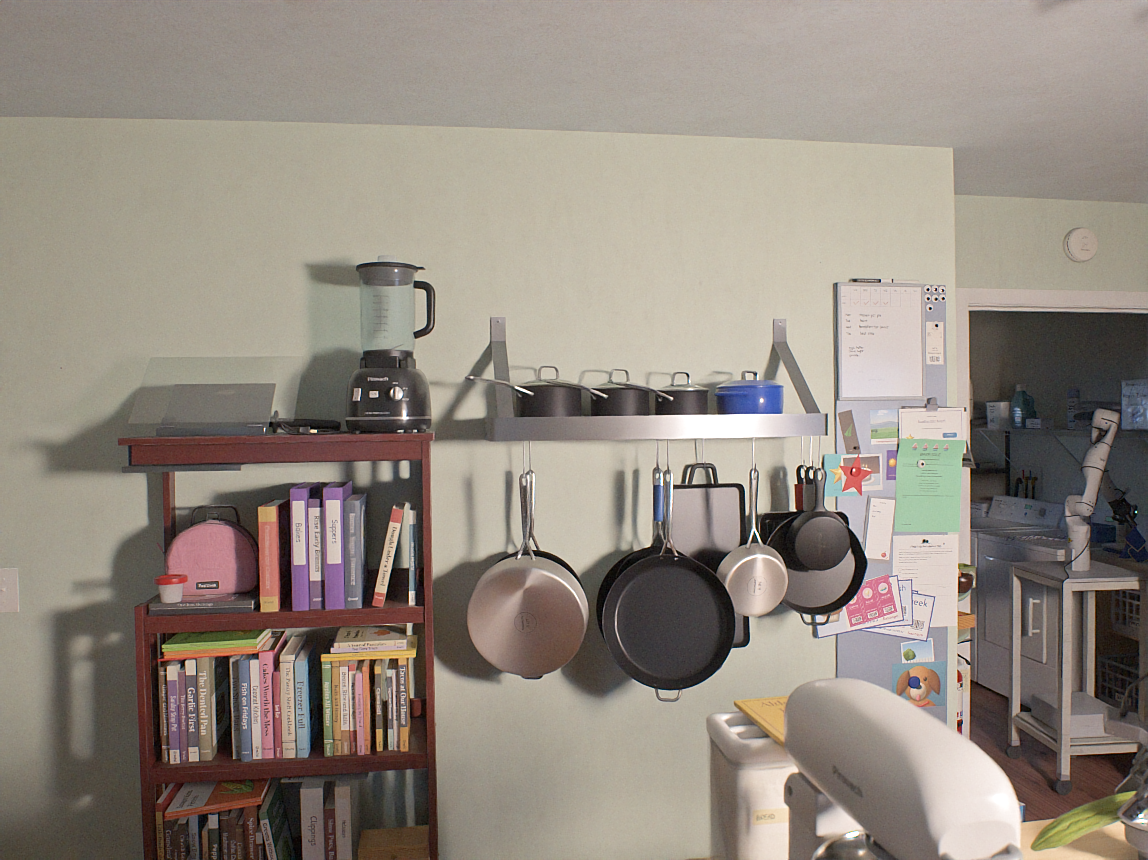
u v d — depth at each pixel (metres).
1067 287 3.299
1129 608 4.416
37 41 1.797
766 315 2.560
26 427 2.255
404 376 2.146
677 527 2.497
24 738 2.260
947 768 0.855
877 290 2.587
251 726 2.094
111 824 2.295
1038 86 2.134
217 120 2.321
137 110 2.227
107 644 2.290
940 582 2.639
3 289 2.243
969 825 0.824
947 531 2.640
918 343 2.609
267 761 2.077
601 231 2.483
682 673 2.281
